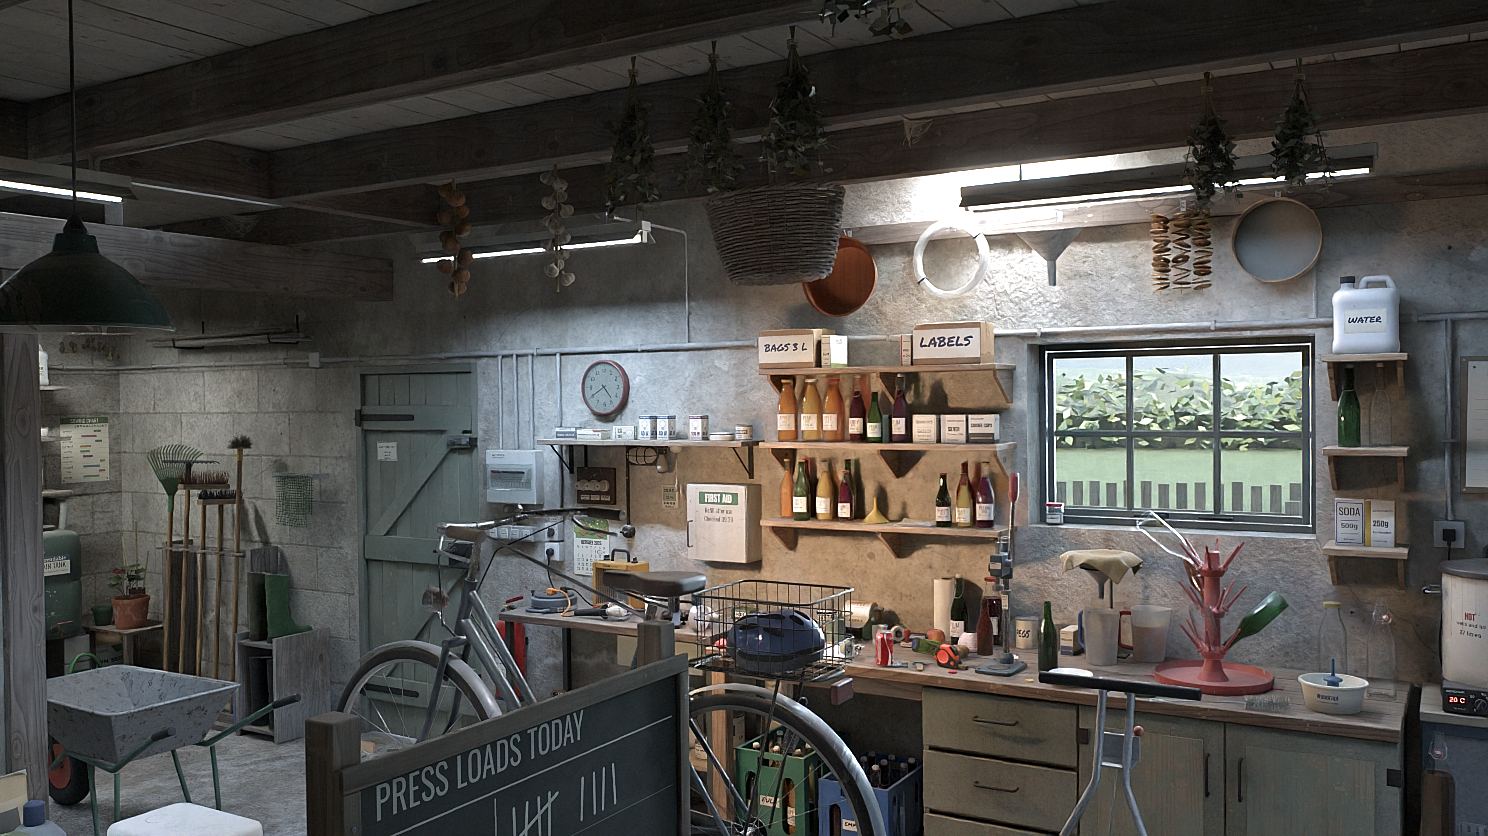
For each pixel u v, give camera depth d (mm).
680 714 1770
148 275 5103
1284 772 3510
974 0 2817
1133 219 4296
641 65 3330
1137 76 2826
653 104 3505
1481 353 3781
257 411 6870
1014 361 4562
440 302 6107
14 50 3121
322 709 6517
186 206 5623
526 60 2631
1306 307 4037
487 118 3840
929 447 4492
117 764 4760
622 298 5512
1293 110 2724
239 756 6068
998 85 2968
